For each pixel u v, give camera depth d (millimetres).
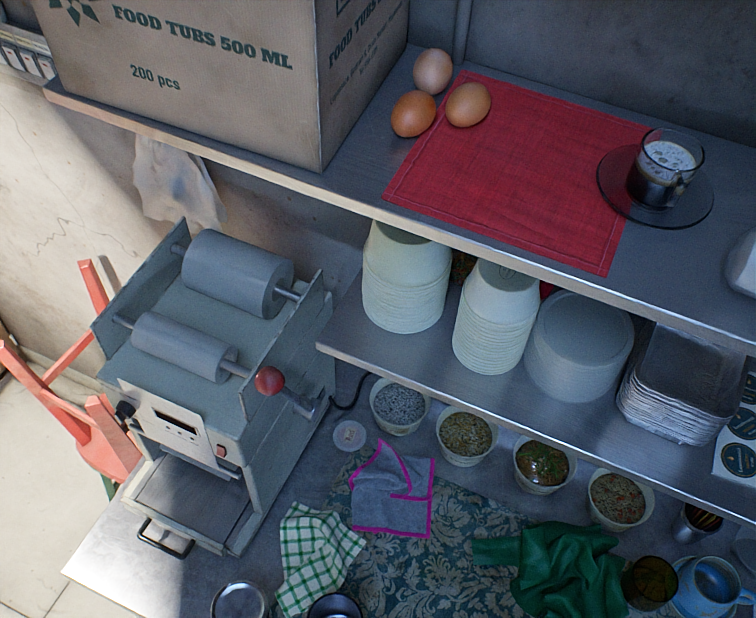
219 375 1085
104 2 709
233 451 1101
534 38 836
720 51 759
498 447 1452
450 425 1427
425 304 983
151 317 1070
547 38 830
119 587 1281
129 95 798
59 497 2262
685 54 777
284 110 724
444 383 985
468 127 822
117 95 806
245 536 1307
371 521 1352
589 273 710
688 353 939
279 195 1253
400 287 946
